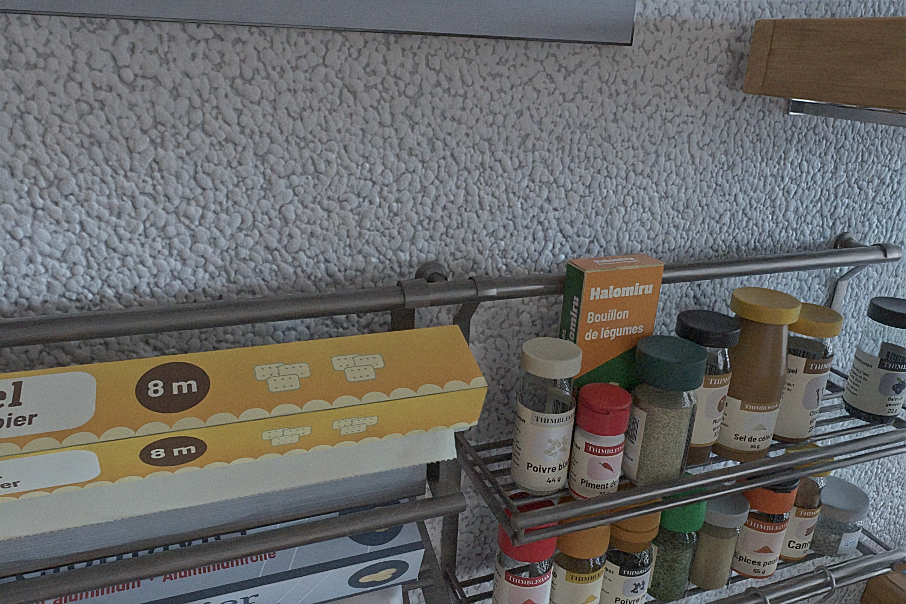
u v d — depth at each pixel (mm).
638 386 441
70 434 292
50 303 359
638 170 464
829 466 480
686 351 417
